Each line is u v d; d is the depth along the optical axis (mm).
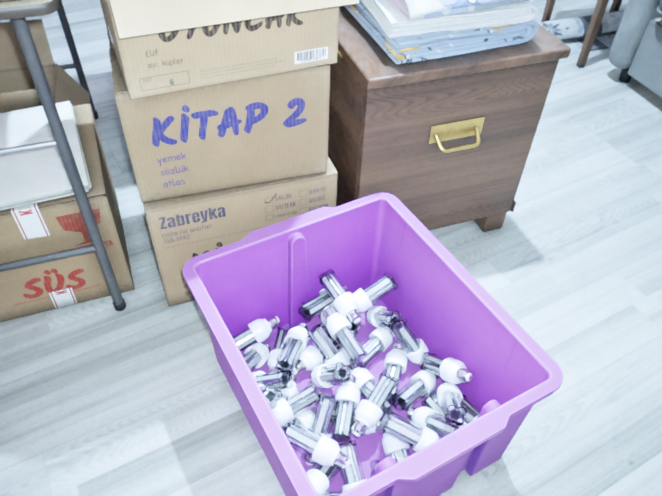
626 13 2040
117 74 1070
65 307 1391
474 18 1180
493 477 1132
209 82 1046
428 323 1256
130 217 1614
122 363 1288
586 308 1432
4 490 1090
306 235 1210
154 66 989
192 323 1368
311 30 1055
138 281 1454
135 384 1252
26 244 1238
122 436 1170
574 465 1153
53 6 869
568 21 2364
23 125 1351
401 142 1280
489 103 1289
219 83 1056
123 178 1730
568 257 1552
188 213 1229
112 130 1898
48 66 1714
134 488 1099
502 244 1579
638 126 1996
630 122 2012
